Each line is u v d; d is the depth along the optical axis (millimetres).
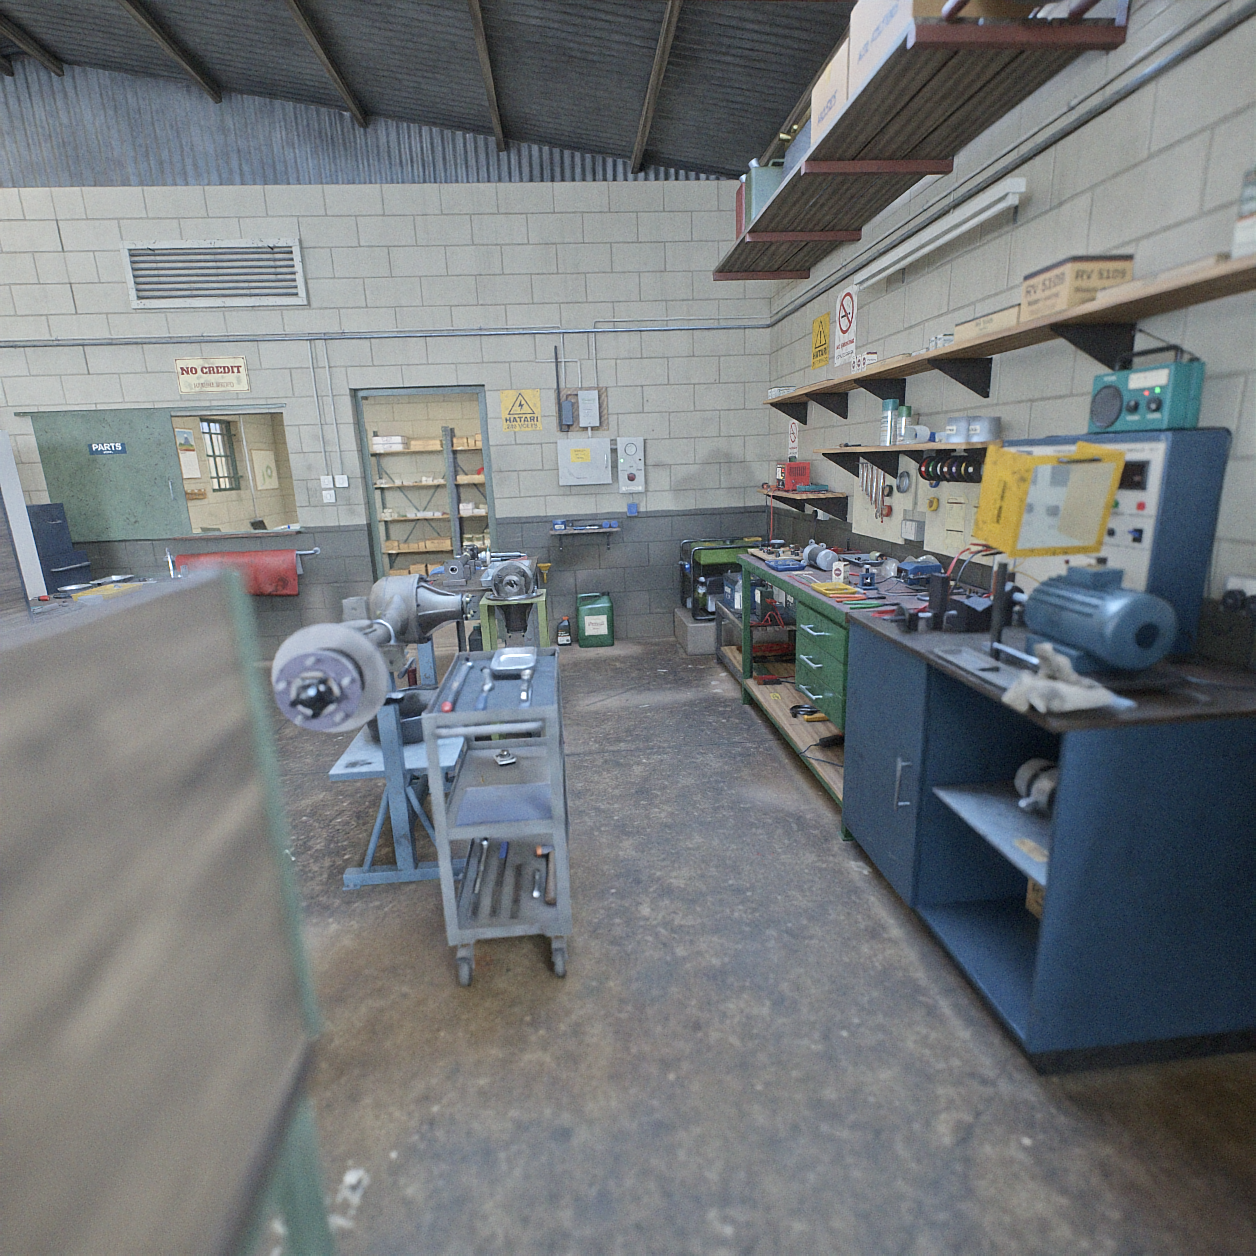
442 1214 1405
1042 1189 1407
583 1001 1944
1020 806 1857
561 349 5251
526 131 4854
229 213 4870
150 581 4024
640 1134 1555
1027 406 2477
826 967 2035
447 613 2700
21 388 5015
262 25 3956
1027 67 2158
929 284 3072
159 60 4506
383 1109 1641
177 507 5274
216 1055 555
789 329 4937
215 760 580
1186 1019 1642
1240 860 1547
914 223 3168
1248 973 1626
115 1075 437
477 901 2141
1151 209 1922
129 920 459
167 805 509
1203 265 1514
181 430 6198
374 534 5596
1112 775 1466
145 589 502
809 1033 1807
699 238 5171
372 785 3326
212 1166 539
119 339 4996
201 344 5050
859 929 2191
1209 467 1734
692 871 2532
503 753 2369
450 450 7984
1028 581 2264
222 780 589
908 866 2137
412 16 3696
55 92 4702
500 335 5210
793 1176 1451
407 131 4935
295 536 5423
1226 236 1713
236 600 626
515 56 3964
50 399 5048
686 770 3349
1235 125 1676
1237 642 1747
